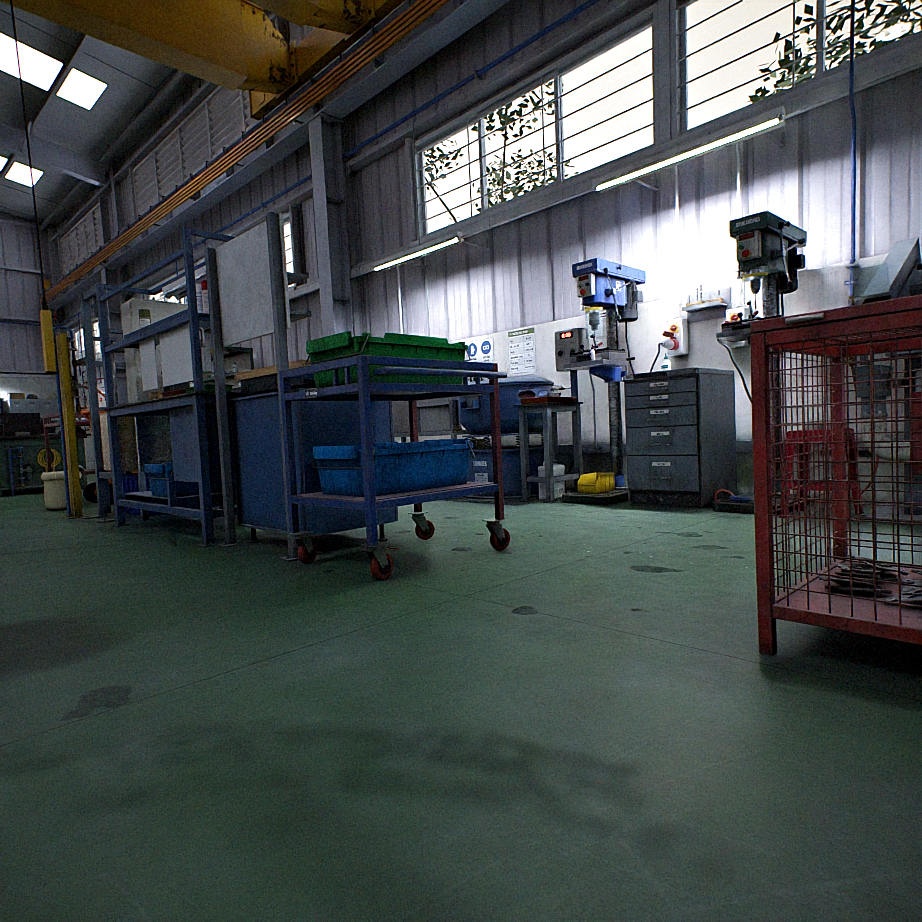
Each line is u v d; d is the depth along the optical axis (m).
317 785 0.975
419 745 1.080
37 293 16.266
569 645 1.527
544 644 1.542
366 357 2.206
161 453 4.569
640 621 1.686
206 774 1.027
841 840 0.806
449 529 3.393
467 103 5.931
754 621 1.649
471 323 6.224
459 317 6.299
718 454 3.874
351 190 7.351
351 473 2.413
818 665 1.350
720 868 0.762
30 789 1.020
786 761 0.986
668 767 0.979
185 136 10.399
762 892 0.724
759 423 1.391
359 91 6.532
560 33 5.068
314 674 1.423
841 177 3.898
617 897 0.722
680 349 4.410
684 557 2.439
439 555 2.699
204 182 8.960
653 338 4.650
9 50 9.833
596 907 0.709
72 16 5.845
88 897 0.772
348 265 7.176
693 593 1.933
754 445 1.402
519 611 1.825
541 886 0.743
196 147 10.083
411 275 6.772
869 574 1.498
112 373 4.551
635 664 1.391
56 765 1.090
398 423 5.818
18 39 9.570
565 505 4.169
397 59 6.017
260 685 1.378
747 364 4.190
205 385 3.276
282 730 1.162
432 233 6.341
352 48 6.455
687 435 3.747
